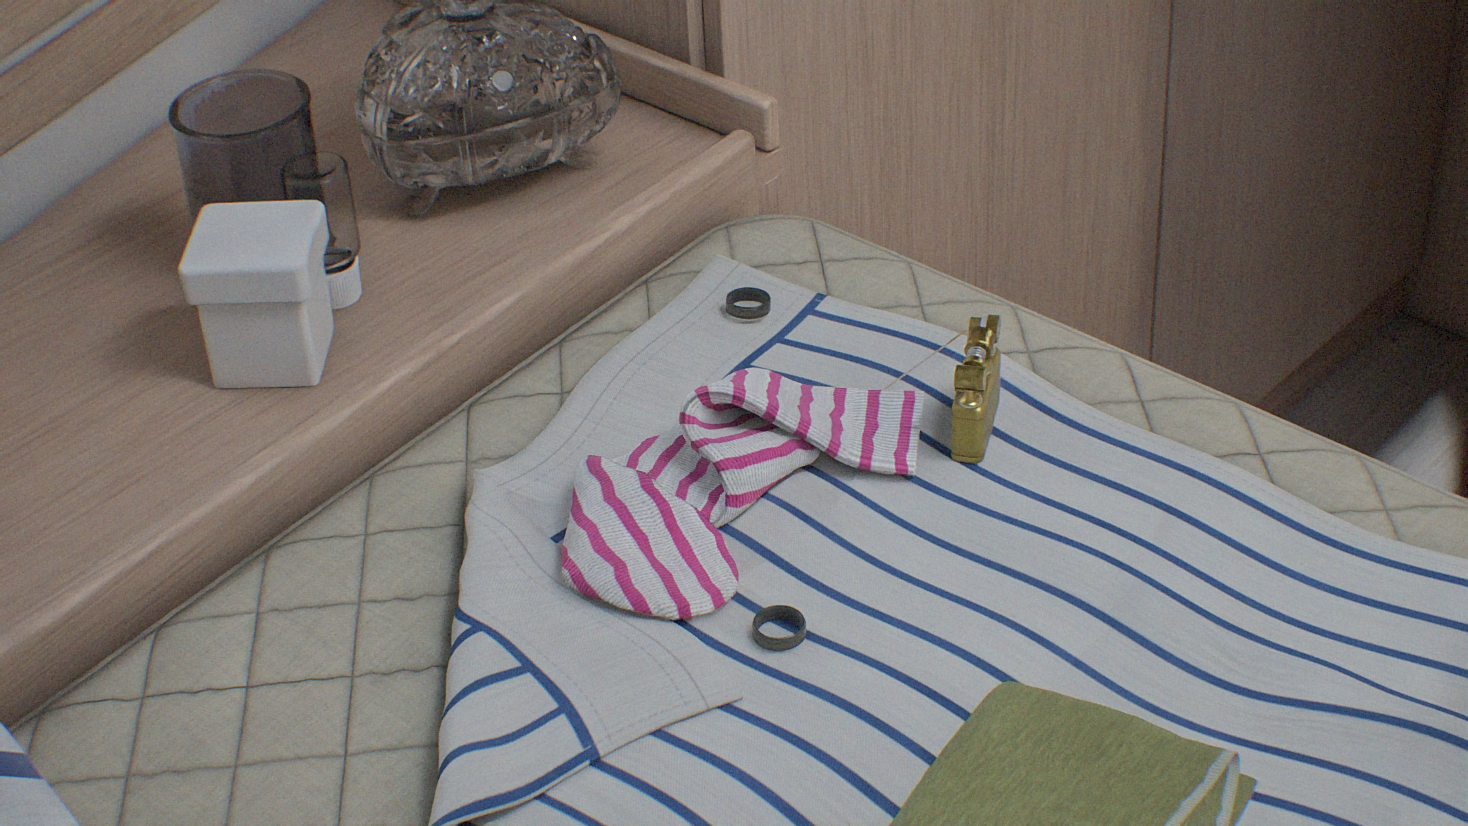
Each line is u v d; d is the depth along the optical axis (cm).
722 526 113.1
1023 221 181.1
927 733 101.3
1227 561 109.2
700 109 146.0
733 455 113.1
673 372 123.3
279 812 100.1
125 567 110.4
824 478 115.7
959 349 123.6
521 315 127.6
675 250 136.8
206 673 107.5
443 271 135.2
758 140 143.7
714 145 138.3
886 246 168.2
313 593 111.7
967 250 176.6
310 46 158.3
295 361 125.7
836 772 99.8
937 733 101.3
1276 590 107.4
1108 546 109.8
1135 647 104.9
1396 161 230.7
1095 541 110.1
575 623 107.6
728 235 135.4
